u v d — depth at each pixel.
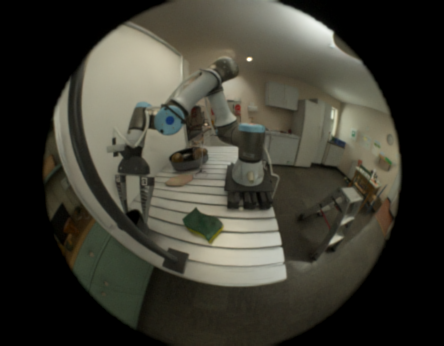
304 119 1.681
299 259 0.647
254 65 1.431
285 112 2.198
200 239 0.241
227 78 0.193
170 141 0.661
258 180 0.357
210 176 0.505
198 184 0.453
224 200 0.368
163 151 0.593
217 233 0.248
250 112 2.391
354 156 1.279
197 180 0.479
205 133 1.954
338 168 2.089
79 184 0.091
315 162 2.390
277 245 0.207
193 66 1.465
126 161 0.198
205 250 0.214
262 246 0.213
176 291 0.459
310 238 0.816
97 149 0.164
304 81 1.451
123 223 0.072
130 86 0.219
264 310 0.261
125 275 0.248
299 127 1.956
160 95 0.446
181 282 0.561
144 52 0.157
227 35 0.508
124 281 0.200
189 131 1.144
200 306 0.351
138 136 0.202
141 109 0.193
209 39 0.592
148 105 0.208
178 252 0.193
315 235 0.821
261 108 2.281
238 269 0.168
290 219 1.143
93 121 0.117
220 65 0.159
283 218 1.181
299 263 0.606
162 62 0.323
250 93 2.102
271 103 1.911
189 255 0.199
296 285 0.396
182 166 0.529
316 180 1.811
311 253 0.618
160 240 0.224
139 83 0.260
